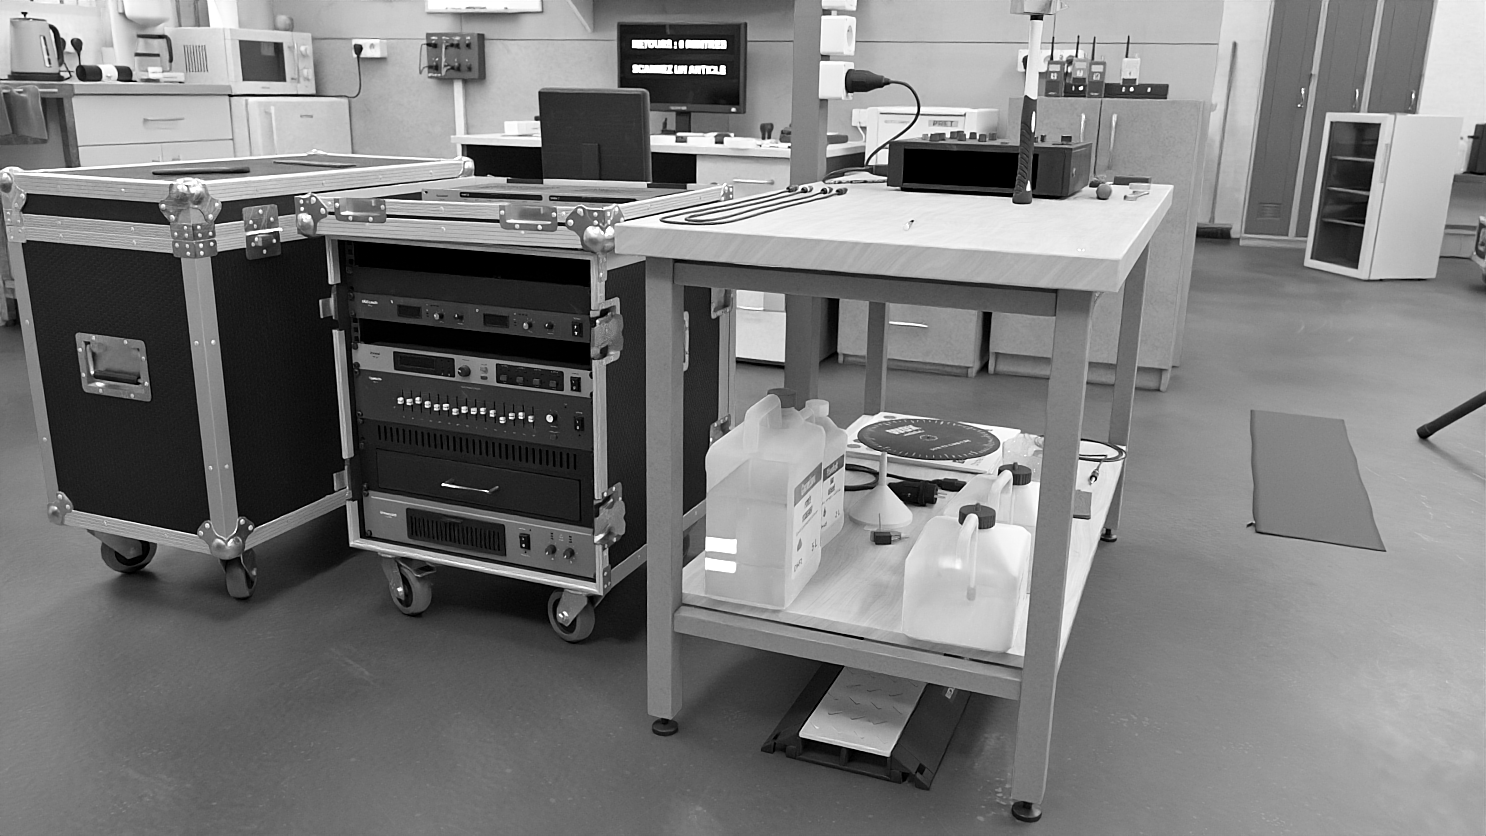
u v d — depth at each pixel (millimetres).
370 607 2167
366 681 1901
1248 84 7822
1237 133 7919
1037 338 3936
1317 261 6579
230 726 1762
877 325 2627
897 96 4338
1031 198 1920
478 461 1992
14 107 3855
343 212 1896
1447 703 1902
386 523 2102
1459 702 1906
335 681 1899
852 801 1608
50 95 4034
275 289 2080
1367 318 5209
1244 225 7583
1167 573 2394
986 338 4137
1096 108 3690
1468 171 7482
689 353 2146
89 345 2051
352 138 5282
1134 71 3871
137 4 4574
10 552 2381
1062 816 1584
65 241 2007
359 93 5209
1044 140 2147
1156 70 3994
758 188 3908
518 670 1947
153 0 4589
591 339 1795
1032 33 1846
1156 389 3878
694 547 2479
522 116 4936
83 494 2151
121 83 4287
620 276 1861
